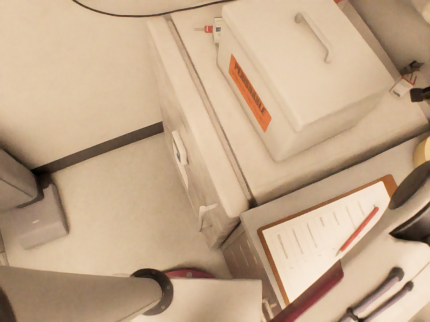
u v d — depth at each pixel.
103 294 0.208
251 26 0.602
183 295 0.604
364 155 0.751
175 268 1.460
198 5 0.864
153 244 1.488
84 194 1.539
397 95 0.804
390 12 0.816
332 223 0.641
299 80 0.570
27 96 1.004
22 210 1.413
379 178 0.678
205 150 0.737
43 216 1.418
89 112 1.254
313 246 0.625
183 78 0.791
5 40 0.759
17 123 1.105
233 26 0.614
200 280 0.615
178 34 0.846
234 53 0.668
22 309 0.097
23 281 0.114
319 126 0.603
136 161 1.605
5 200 1.173
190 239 1.505
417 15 0.730
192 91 0.781
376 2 0.850
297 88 0.564
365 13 0.915
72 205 1.519
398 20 0.801
